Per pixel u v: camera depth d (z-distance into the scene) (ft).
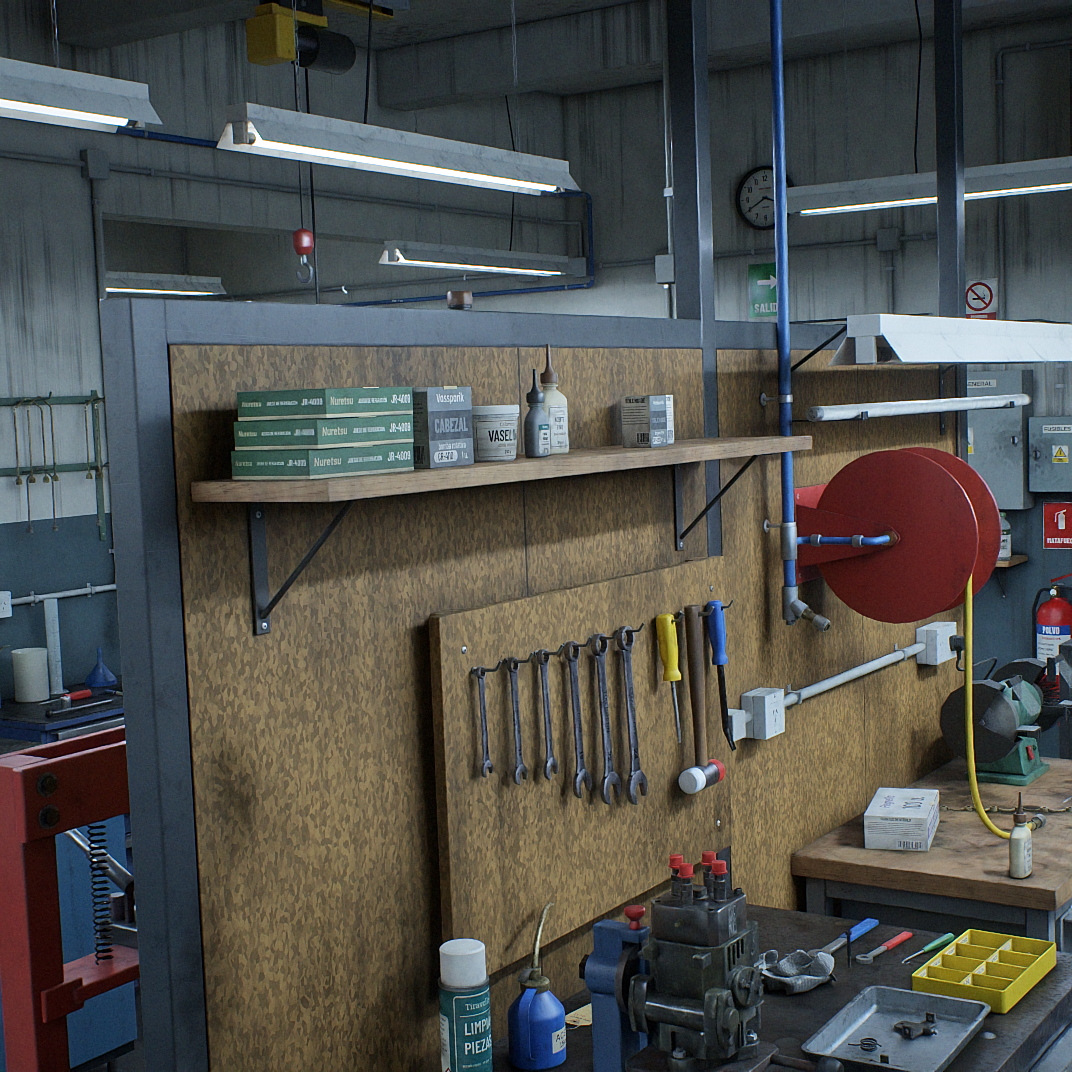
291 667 6.401
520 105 24.673
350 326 6.669
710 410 9.252
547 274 24.239
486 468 6.334
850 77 22.994
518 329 7.667
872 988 7.821
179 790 5.919
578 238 25.606
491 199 24.094
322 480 5.639
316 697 6.526
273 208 20.263
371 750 6.816
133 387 5.719
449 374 7.218
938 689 12.365
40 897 6.595
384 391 6.033
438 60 21.292
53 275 17.475
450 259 21.643
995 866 9.814
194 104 19.130
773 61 9.522
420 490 5.993
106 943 7.031
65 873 13.810
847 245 23.189
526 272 23.776
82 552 17.866
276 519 6.316
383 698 6.876
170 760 5.880
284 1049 6.406
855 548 9.987
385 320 6.854
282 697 6.361
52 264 17.461
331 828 6.615
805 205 16.769
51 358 17.472
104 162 17.867
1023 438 21.678
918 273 22.716
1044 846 10.196
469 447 6.540
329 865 6.608
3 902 6.618
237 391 6.128
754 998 6.401
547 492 7.883
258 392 5.854
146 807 5.882
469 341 7.348
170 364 5.850
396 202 22.147
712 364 9.262
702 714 8.707
